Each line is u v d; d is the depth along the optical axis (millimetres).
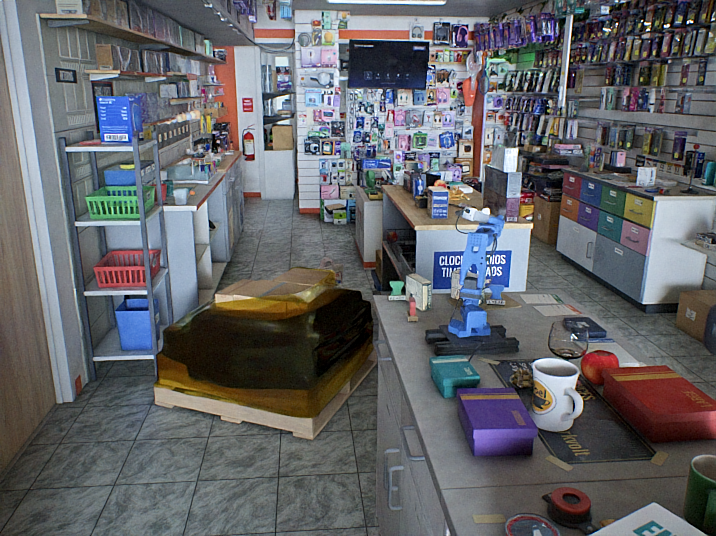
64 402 3169
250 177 8958
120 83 4118
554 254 6003
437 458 1119
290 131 8673
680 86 4597
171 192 3995
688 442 1172
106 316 3724
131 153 4348
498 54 7656
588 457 1123
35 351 2926
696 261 4343
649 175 4560
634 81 5233
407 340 1640
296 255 5940
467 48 7951
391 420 1762
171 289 3827
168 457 2702
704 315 3896
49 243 2933
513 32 6379
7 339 2653
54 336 3066
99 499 2426
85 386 3338
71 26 3243
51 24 2940
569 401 1195
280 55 9804
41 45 2872
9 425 2654
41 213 2890
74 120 3259
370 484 2523
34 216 2879
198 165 5148
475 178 7976
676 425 1164
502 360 1520
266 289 3036
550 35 5760
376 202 5291
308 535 2235
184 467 2632
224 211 5250
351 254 5981
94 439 2838
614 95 5474
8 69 2690
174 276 3805
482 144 8325
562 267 5571
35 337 2929
